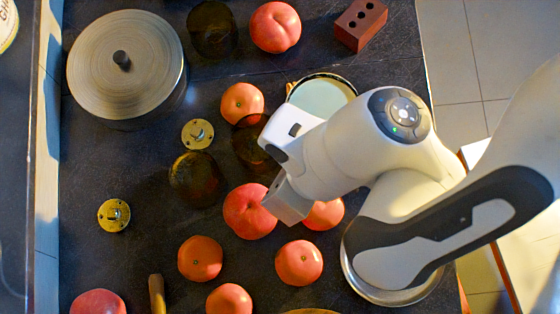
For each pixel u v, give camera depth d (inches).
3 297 25.86
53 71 44.25
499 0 80.16
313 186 31.38
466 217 23.93
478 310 70.38
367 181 30.88
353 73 43.51
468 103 76.86
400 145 26.91
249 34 44.93
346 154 28.50
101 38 42.71
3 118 28.02
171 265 41.04
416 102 27.85
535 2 79.69
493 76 77.52
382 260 27.05
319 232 40.83
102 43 42.60
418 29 44.00
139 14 43.10
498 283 70.97
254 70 44.17
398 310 39.14
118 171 43.03
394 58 43.58
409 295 39.24
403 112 27.46
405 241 26.08
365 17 42.36
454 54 78.69
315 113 37.43
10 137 27.74
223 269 40.70
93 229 42.09
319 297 39.75
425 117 27.68
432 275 39.45
